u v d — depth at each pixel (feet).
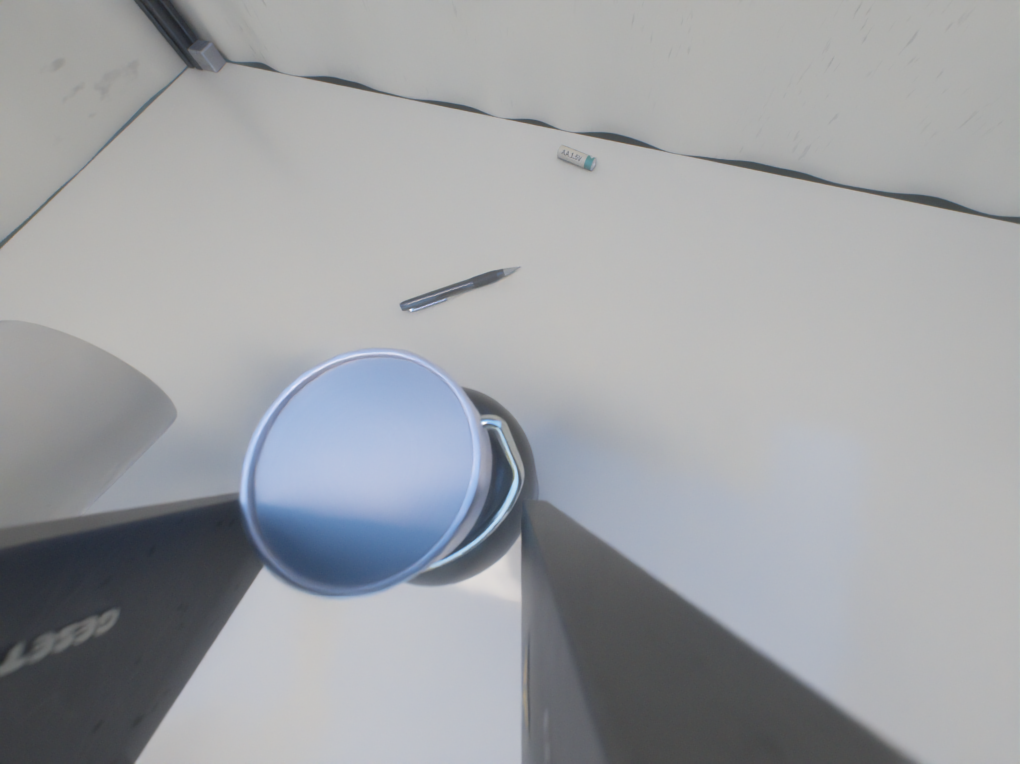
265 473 0.238
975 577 0.843
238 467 1.059
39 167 1.476
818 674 0.801
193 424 1.117
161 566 0.188
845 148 1.177
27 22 1.350
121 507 1.041
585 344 1.121
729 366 1.064
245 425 1.104
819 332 1.082
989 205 1.165
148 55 1.666
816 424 0.989
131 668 0.175
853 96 1.063
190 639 0.208
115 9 1.528
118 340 1.247
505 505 0.298
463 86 1.478
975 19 0.849
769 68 1.067
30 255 1.419
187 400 1.147
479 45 1.294
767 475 0.952
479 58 1.336
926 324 1.068
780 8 0.948
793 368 1.049
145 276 1.340
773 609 0.849
